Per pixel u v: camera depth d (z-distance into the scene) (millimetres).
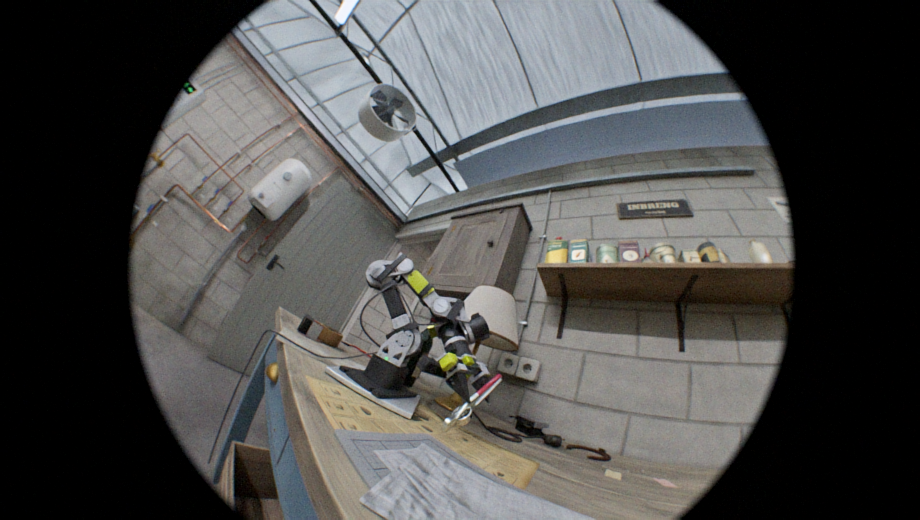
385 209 2252
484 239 1068
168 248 625
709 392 297
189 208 740
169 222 616
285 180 1164
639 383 462
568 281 713
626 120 1014
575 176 1293
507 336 555
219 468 244
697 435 253
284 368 237
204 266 876
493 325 558
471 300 650
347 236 1819
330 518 61
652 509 93
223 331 908
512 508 110
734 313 345
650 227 744
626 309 634
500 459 247
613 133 1153
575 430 487
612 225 885
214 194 855
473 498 121
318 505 70
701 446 226
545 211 1237
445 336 445
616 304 669
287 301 1359
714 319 391
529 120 1576
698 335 409
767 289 234
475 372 401
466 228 1234
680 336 449
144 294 457
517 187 1616
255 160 1130
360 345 2051
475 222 1218
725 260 362
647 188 867
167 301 613
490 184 1920
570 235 1008
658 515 78
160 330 507
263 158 1185
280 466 149
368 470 117
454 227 1316
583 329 694
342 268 1784
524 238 1125
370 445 160
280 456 162
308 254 1515
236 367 947
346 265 1818
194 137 648
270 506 285
